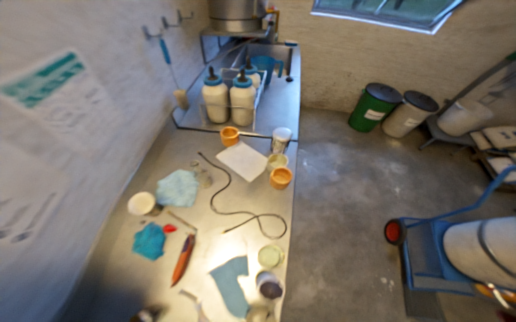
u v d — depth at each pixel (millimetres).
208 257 581
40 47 283
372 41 1458
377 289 1166
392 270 1240
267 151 841
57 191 381
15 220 293
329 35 1500
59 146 374
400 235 1212
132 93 587
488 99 1651
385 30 1340
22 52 263
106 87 474
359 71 1770
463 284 1021
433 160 1871
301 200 1602
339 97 2130
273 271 557
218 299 505
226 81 1186
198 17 865
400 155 1906
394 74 1701
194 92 1034
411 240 1220
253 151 840
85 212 475
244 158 816
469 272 815
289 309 1113
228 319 471
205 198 706
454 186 1670
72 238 431
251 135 909
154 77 680
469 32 1204
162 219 653
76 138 416
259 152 838
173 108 883
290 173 685
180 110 922
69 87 362
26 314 333
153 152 763
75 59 354
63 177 395
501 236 695
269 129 923
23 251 311
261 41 1637
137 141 672
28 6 263
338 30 1440
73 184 428
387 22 1314
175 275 485
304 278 1237
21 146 290
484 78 1416
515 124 1856
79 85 387
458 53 1344
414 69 1591
